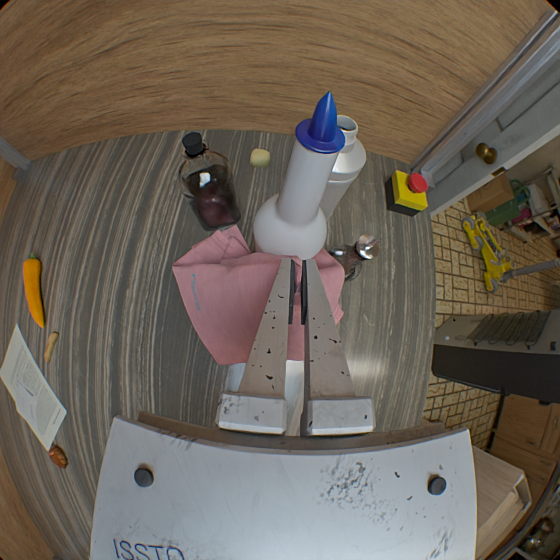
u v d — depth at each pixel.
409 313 0.374
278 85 0.287
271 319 0.089
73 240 0.346
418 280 0.385
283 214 0.174
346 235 0.386
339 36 0.177
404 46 0.162
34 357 0.296
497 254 1.244
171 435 0.050
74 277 0.335
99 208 0.360
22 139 0.262
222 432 0.061
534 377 0.452
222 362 0.319
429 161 0.356
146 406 0.314
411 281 0.384
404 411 0.345
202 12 0.140
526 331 0.579
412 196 0.352
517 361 0.546
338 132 0.099
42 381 0.290
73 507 0.225
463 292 1.342
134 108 0.311
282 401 0.061
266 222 0.198
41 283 0.324
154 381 0.323
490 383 0.723
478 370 0.801
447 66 0.164
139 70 0.222
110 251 0.350
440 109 0.251
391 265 0.385
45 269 0.330
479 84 0.162
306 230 0.190
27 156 0.337
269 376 0.071
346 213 0.393
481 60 0.120
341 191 0.260
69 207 0.355
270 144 0.406
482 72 0.138
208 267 0.230
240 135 0.405
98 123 0.325
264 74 0.264
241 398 0.062
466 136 0.255
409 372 0.357
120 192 0.369
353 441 0.058
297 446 0.058
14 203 0.341
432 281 0.388
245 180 0.389
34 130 0.257
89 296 0.334
